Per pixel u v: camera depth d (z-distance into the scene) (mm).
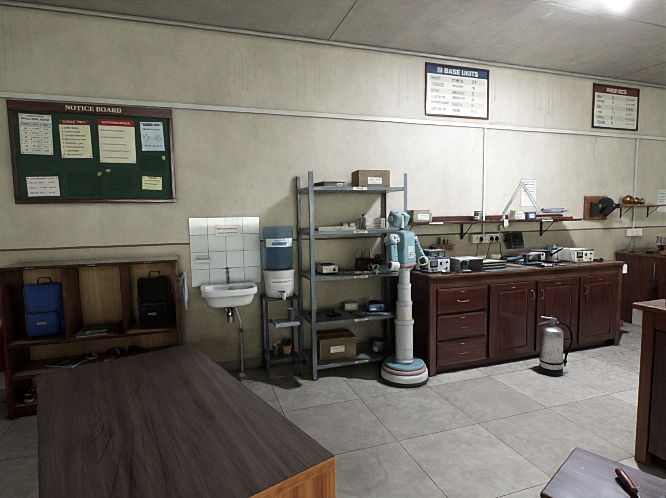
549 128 4487
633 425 2540
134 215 3209
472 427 2556
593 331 3918
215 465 1027
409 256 3193
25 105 2897
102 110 3056
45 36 2923
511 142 4334
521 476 2071
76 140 3025
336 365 3385
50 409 1343
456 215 4183
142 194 3203
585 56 4029
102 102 3060
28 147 2931
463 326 3415
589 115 4661
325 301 3792
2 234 2936
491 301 3489
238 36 3352
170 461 1047
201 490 934
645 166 5027
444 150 4075
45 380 1587
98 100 3050
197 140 3315
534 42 3680
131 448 1109
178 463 1038
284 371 3532
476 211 4087
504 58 4056
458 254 4230
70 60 2985
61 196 3025
